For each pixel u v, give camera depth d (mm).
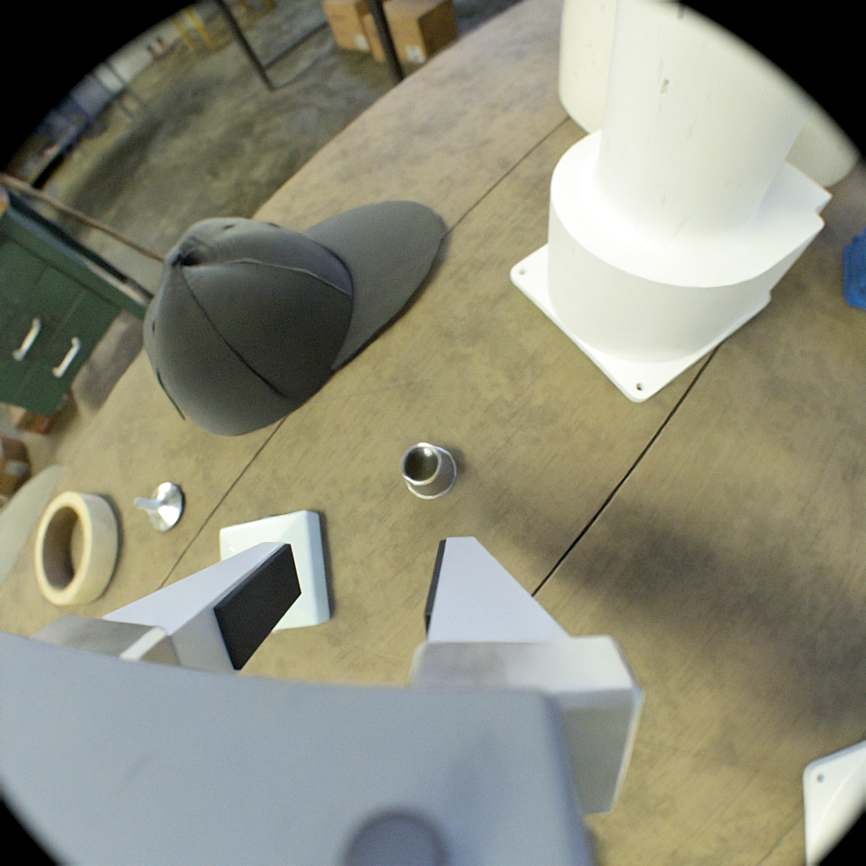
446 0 1299
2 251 650
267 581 85
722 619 177
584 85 230
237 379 224
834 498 172
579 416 216
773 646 167
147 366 316
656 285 147
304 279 223
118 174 2104
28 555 315
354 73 1653
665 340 183
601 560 198
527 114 278
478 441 227
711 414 198
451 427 233
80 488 309
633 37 83
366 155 309
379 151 306
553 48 295
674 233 138
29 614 300
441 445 232
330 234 274
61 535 292
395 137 306
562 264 182
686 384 205
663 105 94
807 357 190
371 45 1542
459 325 246
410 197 283
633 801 167
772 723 159
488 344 239
